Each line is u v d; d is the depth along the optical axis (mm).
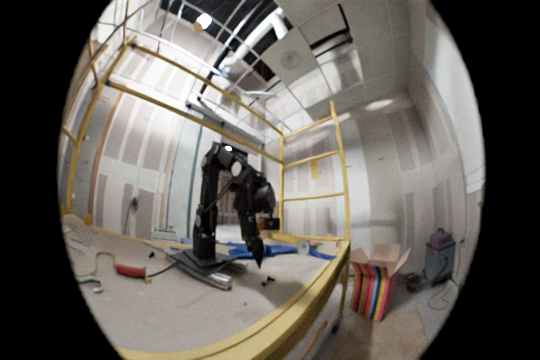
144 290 134
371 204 1533
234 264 426
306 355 423
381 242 1285
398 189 1245
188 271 311
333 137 2199
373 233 1413
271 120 3605
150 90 1362
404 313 322
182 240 1420
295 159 2751
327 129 2316
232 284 318
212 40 2461
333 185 2057
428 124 771
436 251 367
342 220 1821
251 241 275
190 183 1978
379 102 1583
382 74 1171
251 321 177
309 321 247
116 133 893
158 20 1118
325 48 2606
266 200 306
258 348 110
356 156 1836
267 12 2039
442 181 566
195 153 2119
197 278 301
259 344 119
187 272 311
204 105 2189
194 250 379
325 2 641
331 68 2412
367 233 1482
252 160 3875
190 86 2032
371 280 708
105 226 611
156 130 1501
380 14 472
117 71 691
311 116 2405
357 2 501
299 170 2627
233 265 430
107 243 160
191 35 1958
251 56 3282
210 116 2407
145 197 1278
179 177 1831
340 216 1860
